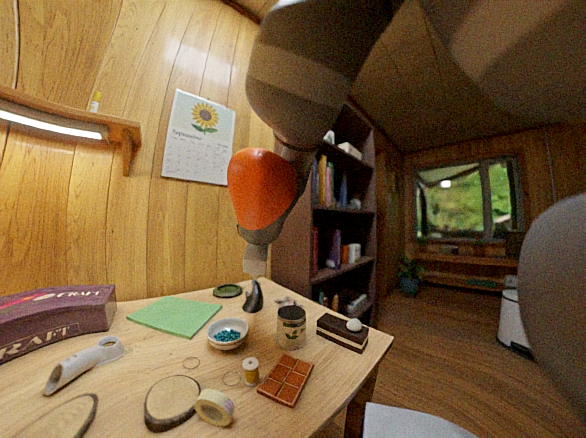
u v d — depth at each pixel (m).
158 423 0.143
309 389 0.242
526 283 0.111
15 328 0.215
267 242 0.350
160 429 0.143
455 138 2.229
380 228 2.208
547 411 0.610
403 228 2.800
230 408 0.171
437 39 0.894
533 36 0.059
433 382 0.762
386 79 1.361
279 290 0.678
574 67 0.057
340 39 0.135
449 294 1.986
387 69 1.251
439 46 0.943
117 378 0.194
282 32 0.132
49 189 0.344
